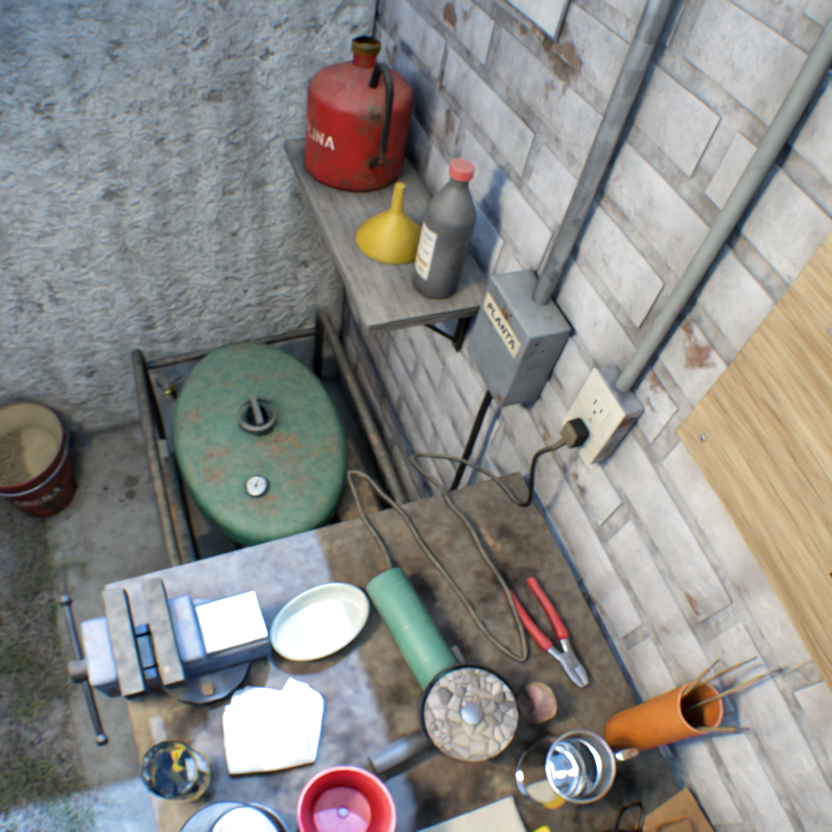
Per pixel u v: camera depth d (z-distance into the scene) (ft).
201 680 2.426
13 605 5.012
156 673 2.247
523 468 3.439
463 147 3.204
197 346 5.727
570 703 2.660
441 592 2.885
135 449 6.114
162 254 4.727
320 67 3.953
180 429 4.384
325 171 3.493
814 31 1.322
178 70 3.582
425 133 3.595
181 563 3.803
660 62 1.845
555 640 2.824
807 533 1.671
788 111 1.397
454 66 3.060
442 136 3.395
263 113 4.084
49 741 4.441
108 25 3.161
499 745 2.306
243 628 2.333
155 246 4.637
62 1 2.929
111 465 5.968
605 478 2.735
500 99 2.771
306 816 2.088
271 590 2.765
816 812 1.812
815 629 1.687
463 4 2.811
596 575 2.957
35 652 4.827
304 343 6.293
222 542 5.148
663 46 1.810
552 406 3.019
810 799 1.836
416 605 2.648
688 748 2.493
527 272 2.855
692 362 2.081
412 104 3.370
